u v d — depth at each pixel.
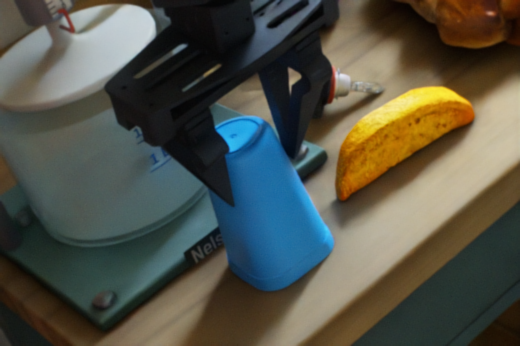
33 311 0.875
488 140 0.860
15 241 0.926
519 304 1.453
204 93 0.700
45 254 0.909
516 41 0.927
